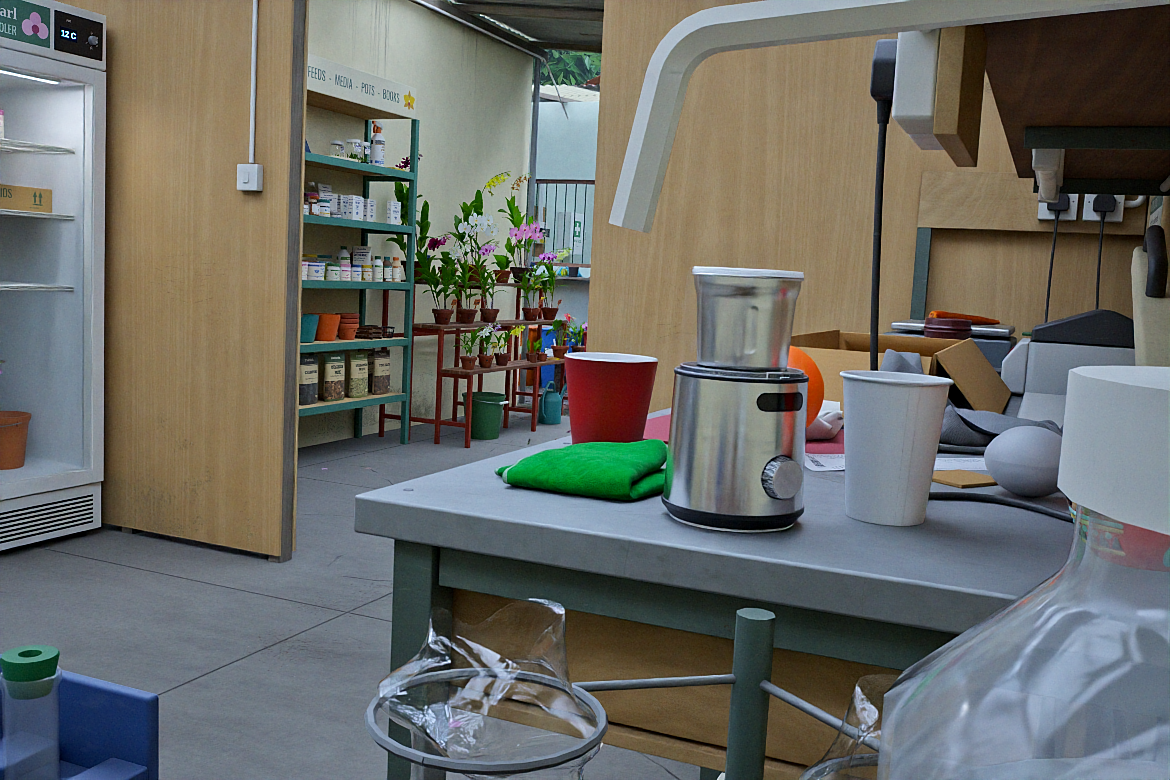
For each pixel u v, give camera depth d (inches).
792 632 28.21
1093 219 99.72
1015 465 36.88
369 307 254.97
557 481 34.05
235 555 148.02
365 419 257.65
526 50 304.54
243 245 143.08
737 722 25.46
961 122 32.44
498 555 30.77
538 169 395.98
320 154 231.64
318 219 211.43
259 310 142.85
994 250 106.09
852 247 111.56
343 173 239.64
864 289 111.41
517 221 301.21
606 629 32.01
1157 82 44.33
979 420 50.01
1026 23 36.08
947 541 30.49
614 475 33.52
